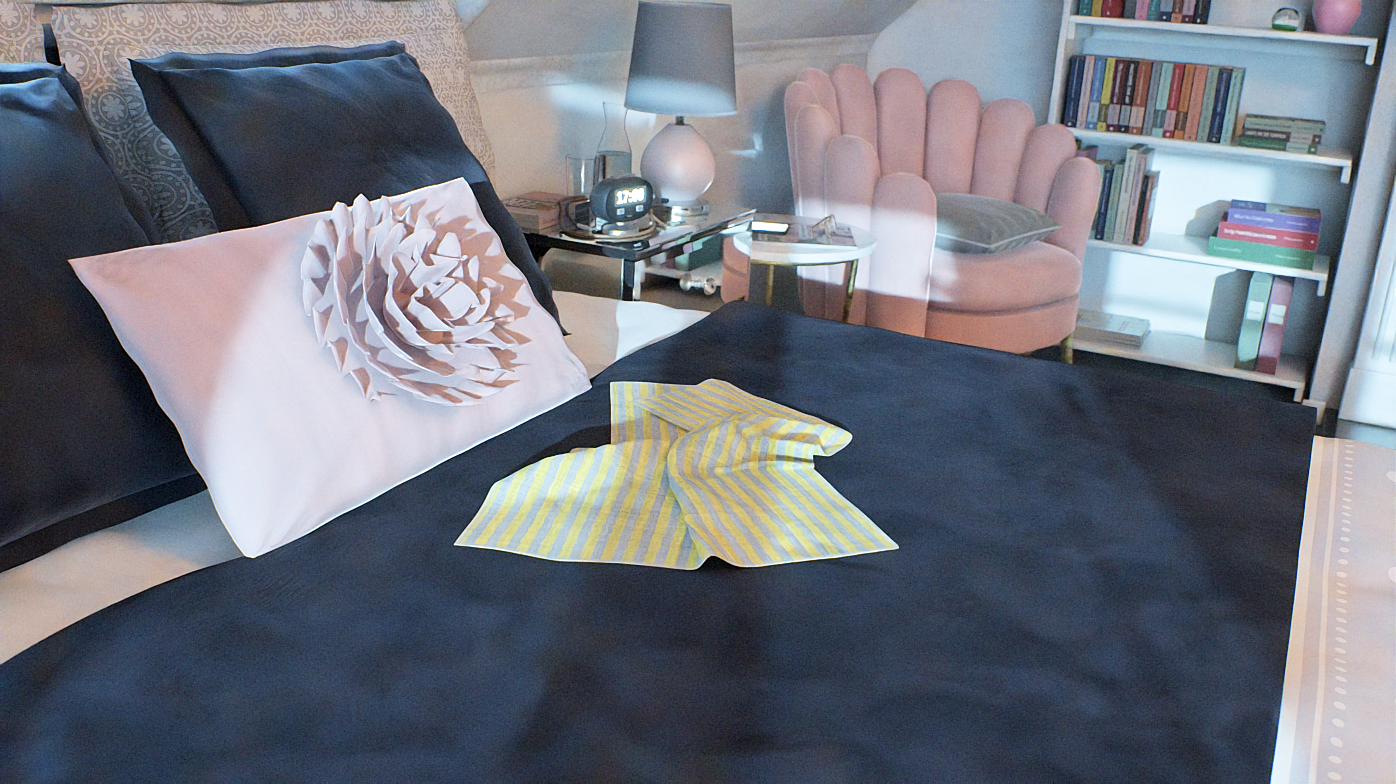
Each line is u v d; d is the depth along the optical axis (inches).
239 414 39.86
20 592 38.01
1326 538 46.10
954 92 133.13
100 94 53.25
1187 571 40.92
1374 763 32.84
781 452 48.19
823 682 33.47
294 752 29.32
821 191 115.22
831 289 116.69
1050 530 43.74
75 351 39.29
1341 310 125.23
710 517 42.70
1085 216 124.36
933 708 32.54
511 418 49.43
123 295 39.36
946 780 29.78
